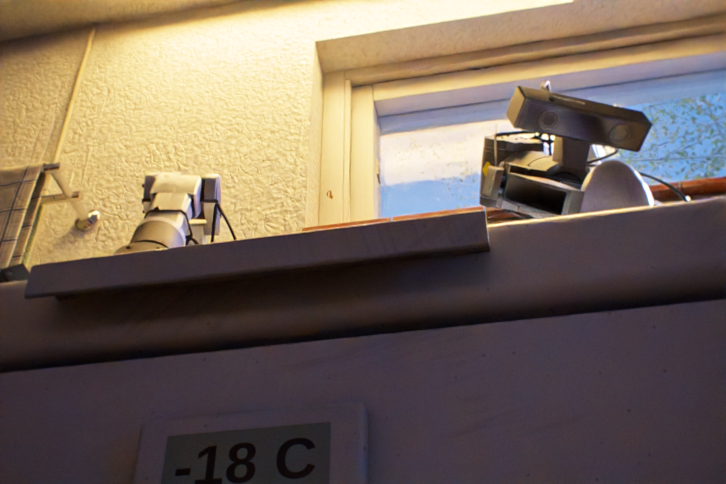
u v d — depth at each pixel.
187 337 0.511
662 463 0.412
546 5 1.722
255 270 0.480
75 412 0.492
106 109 1.786
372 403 0.460
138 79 1.825
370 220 1.448
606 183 0.677
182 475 0.441
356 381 0.469
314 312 0.499
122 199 1.620
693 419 0.422
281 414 0.452
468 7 1.762
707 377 0.433
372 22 1.792
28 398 0.504
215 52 1.831
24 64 1.934
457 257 0.501
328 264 0.476
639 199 0.675
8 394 0.508
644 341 0.451
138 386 0.494
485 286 0.486
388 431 0.448
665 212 0.493
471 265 0.496
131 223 1.579
